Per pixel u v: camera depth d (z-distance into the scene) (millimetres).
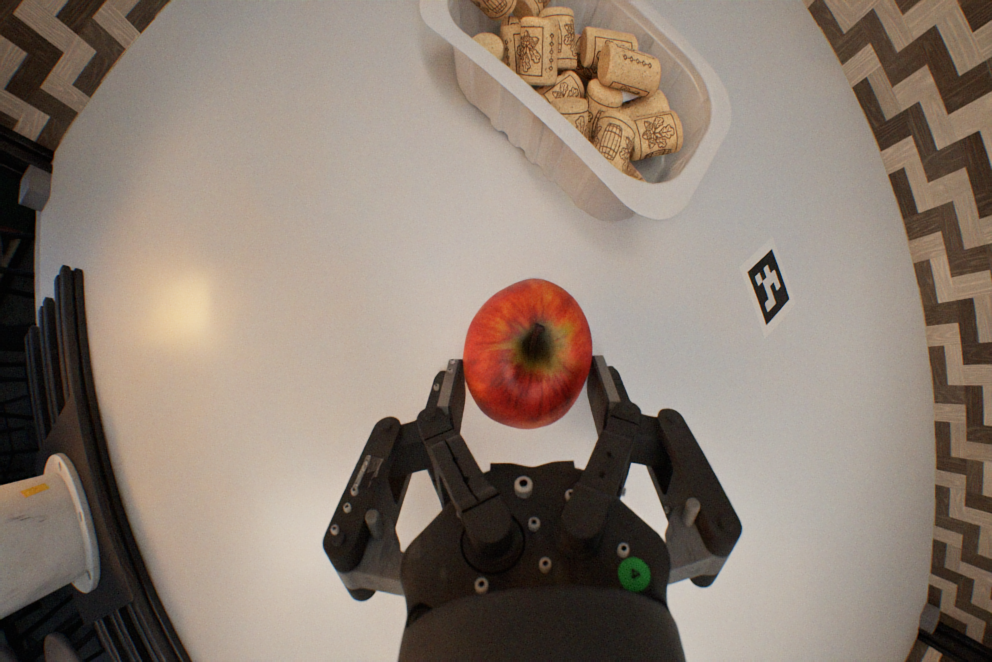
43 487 92
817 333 233
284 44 204
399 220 206
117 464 167
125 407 173
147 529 168
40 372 132
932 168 192
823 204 244
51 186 159
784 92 248
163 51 190
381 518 104
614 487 98
